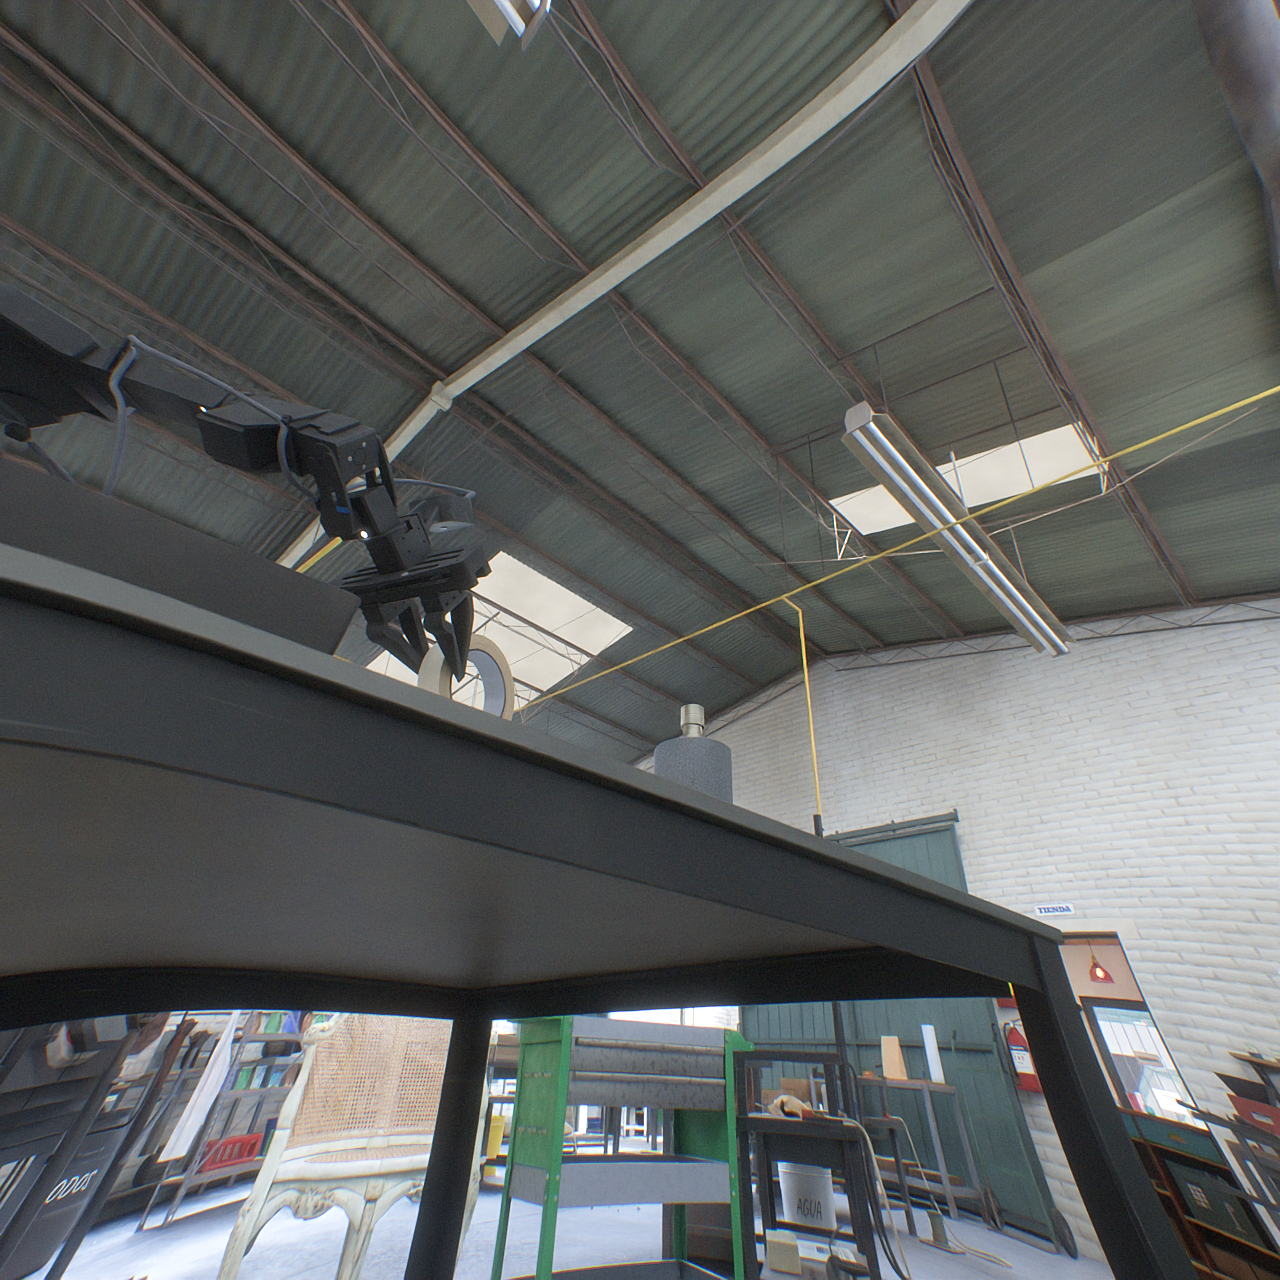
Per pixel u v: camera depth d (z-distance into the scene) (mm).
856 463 6805
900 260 4921
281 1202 2503
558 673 10528
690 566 9119
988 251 4743
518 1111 2598
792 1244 2964
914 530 7619
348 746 252
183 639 225
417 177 5033
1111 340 5222
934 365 5626
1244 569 7311
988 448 6341
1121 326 5123
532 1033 2653
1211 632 7750
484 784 283
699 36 4031
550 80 4339
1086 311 5043
